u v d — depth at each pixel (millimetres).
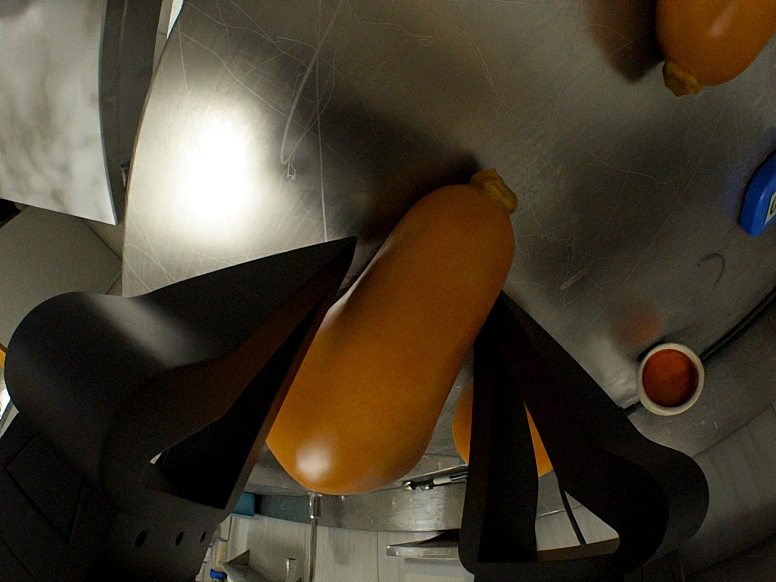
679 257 85
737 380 152
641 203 69
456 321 59
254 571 880
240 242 84
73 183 106
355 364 65
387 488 612
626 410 252
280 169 67
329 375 68
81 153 94
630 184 64
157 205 71
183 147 59
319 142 62
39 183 97
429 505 501
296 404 71
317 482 68
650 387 143
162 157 60
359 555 564
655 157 55
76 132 84
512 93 51
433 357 61
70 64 55
